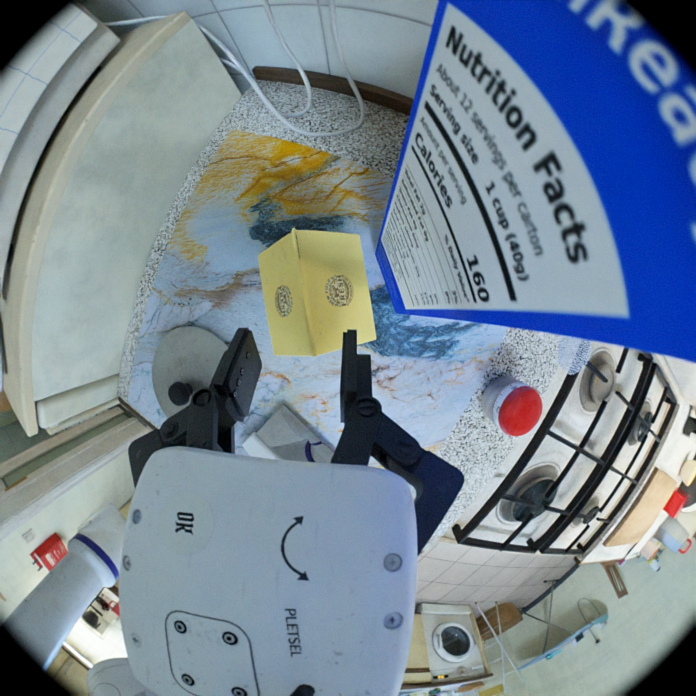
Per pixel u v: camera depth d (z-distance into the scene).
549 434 0.307
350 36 0.145
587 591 1.044
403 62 0.168
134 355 0.319
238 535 0.056
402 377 0.302
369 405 0.102
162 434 0.091
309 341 0.151
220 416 0.106
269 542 0.056
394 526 0.063
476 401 0.304
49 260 0.136
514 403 0.241
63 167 0.099
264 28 0.139
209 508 0.061
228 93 0.230
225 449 0.107
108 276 0.237
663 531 0.311
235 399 0.113
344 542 0.058
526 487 0.351
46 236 0.120
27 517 0.321
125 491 1.212
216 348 0.296
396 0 0.080
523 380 0.297
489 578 1.448
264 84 0.248
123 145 0.153
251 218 0.282
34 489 0.435
